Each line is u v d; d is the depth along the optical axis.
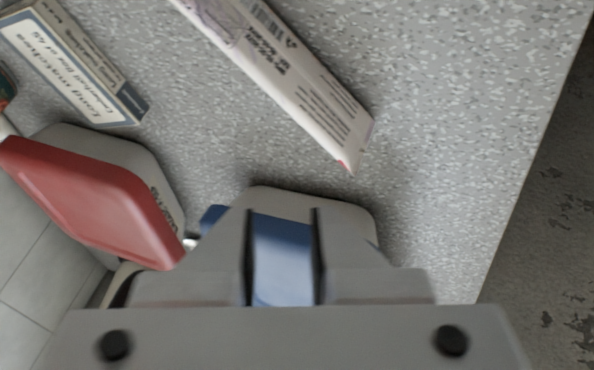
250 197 0.421
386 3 0.243
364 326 0.090
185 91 0.367
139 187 0.424
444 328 0.088
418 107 0.292
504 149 0.293
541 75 0.243
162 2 0.301
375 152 0.341
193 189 0.500
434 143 0.311
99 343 0.085
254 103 0.348
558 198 0.875
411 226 0.401
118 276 0.684
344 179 0.382
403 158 0.335
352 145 0.290
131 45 0.347
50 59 0.364
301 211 0.401
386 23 0.253
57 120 0.489
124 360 0.084
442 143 0.309
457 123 0.290
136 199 0.422
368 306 0.094
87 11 0.335
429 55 0.259
